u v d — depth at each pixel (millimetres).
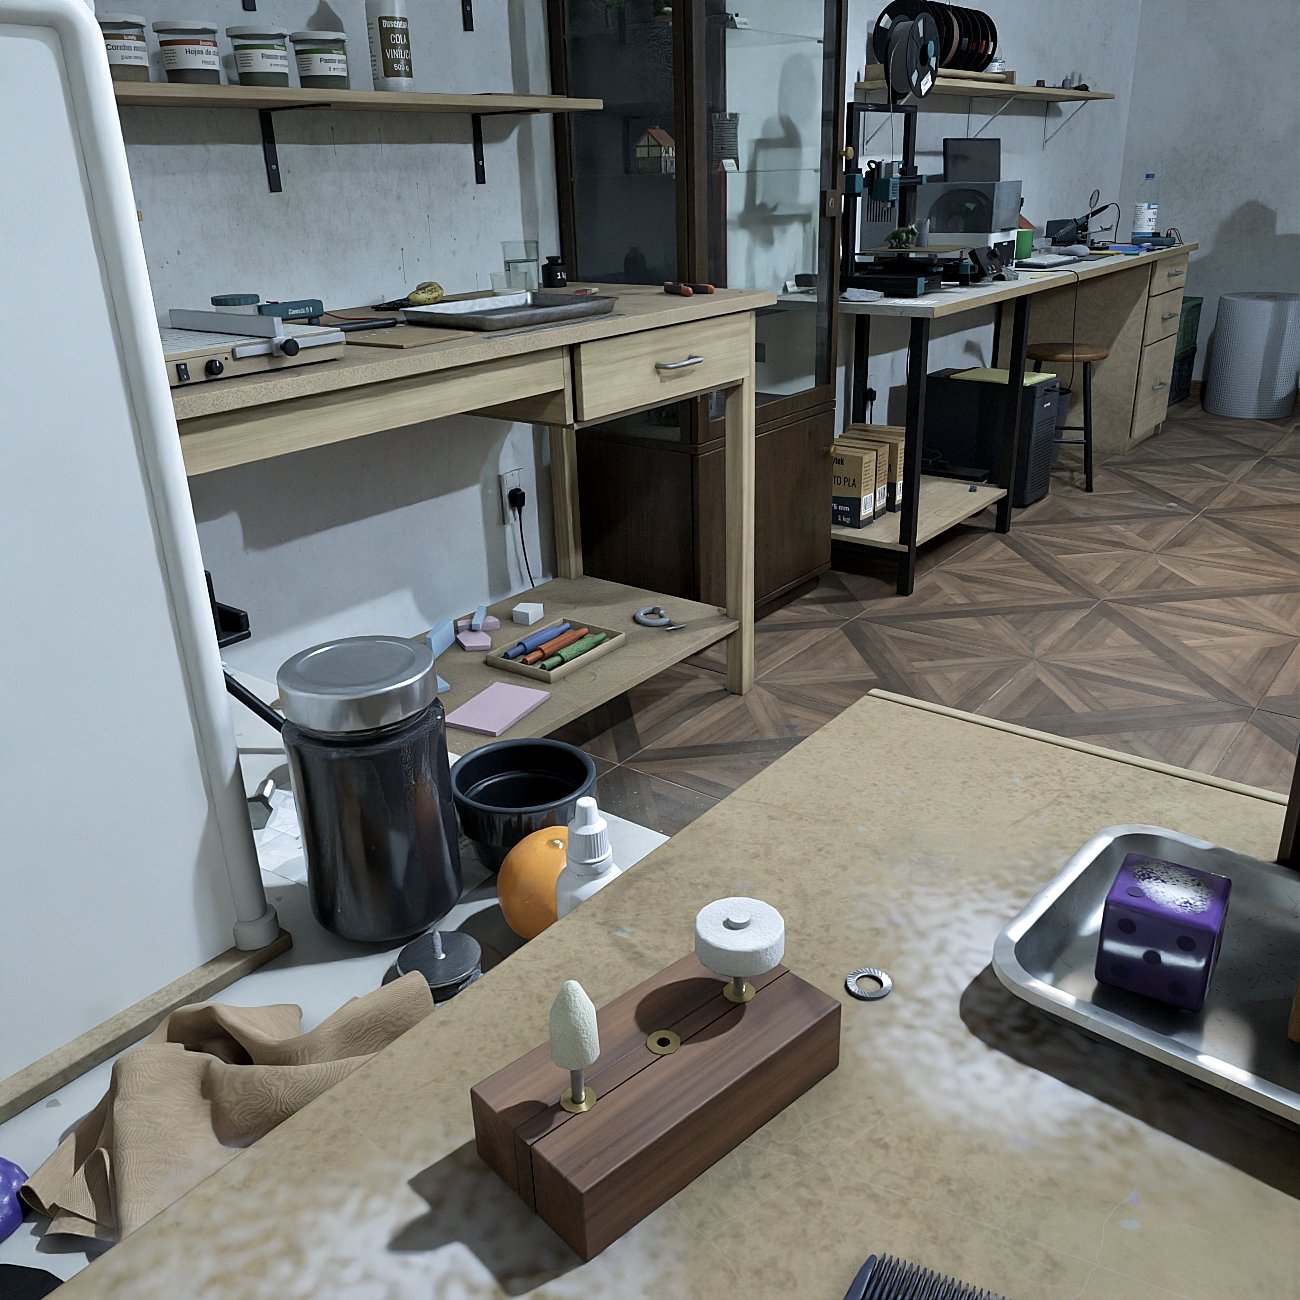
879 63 3527
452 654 2360
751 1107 290
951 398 3891
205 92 1666
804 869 404
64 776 465
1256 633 2808
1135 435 4482
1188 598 3041
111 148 421
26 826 457
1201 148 5240
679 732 2403
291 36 1864
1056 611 2981
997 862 405
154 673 487
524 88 2422
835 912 381
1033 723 2395
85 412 441
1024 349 3399
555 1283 257
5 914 458
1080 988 340
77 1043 494
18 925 463
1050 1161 284
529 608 2511
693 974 320
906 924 374
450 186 2323
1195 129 5230
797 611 3033
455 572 2565
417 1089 312
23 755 450
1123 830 393
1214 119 5172
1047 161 4732
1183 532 3570
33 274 415
